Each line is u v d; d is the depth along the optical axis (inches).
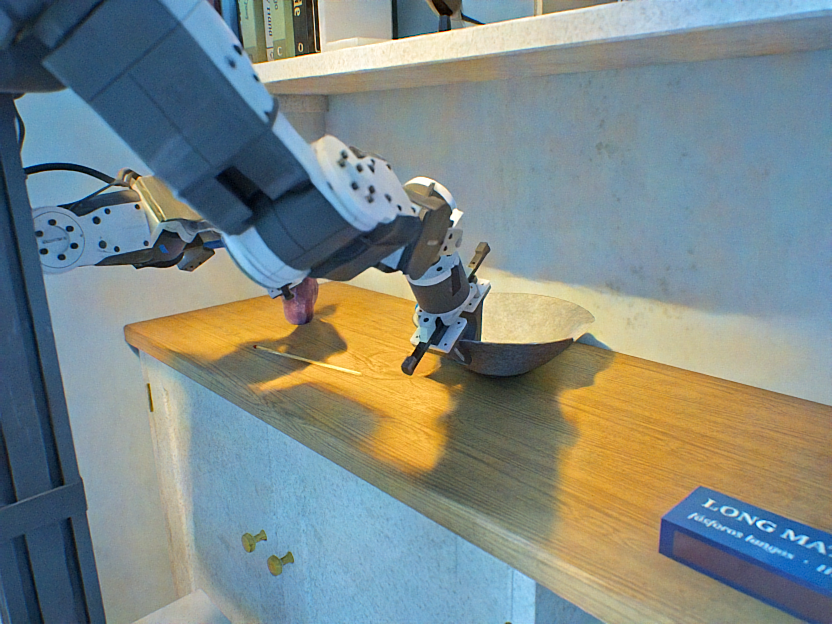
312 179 13.64
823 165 25.57
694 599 16.27
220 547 39.22
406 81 35.44
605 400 27.98
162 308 42.67
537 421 26.17
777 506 20.06
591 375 30.78
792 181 26.48
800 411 26.47
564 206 34.64
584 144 33.03
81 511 19.11
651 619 15.89
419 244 18.89
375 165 16.93
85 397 40.39
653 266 31.63
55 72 11.93
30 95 35.52
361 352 34.77
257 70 35.08
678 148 29.59
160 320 41.71
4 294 16.81
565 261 35.30
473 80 36.08
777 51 24.83
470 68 28.40
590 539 18.70
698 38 20.09
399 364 32.86
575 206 34.15
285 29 34.45
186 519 42.72
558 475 22.13
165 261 27.94
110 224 23.55
